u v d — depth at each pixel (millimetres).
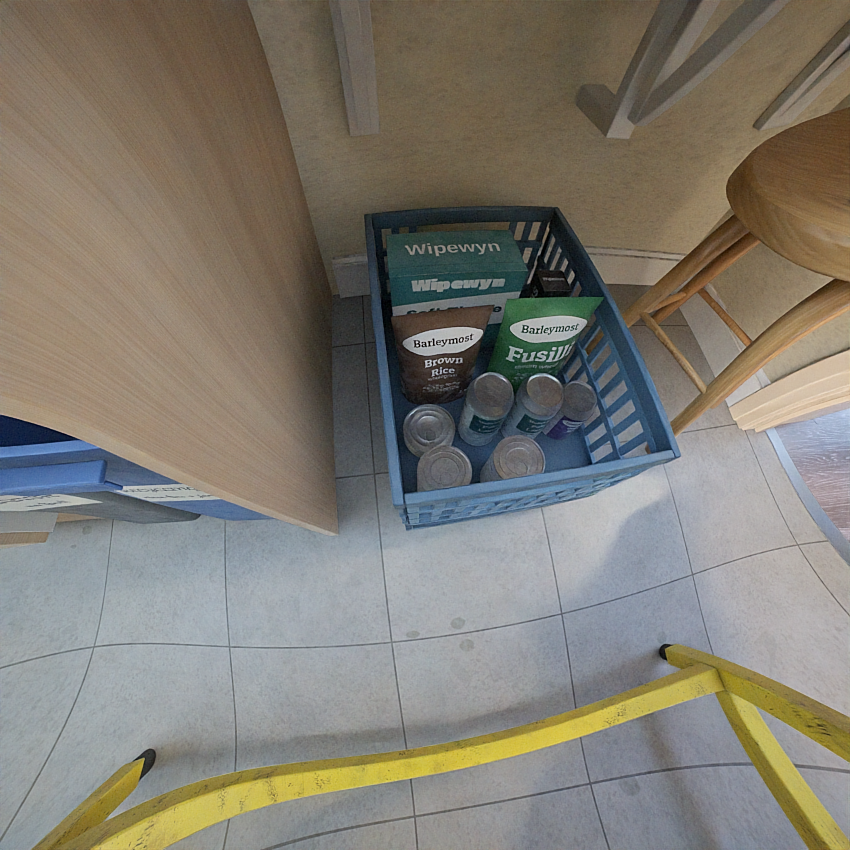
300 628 532
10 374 88
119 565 554
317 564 575
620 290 830
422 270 470
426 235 502
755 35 405
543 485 355
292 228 461
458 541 593
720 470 640
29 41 115
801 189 302
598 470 348
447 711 482
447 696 492
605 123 378
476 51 366
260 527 597
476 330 462
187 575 556
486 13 341
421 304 525
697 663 418
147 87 158
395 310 531
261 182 326
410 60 367
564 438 575
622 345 429
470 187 574
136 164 143
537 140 485
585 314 455
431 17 338
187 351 196
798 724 315
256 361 315
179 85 183
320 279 662
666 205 609
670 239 700
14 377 89
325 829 411
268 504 308
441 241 497
